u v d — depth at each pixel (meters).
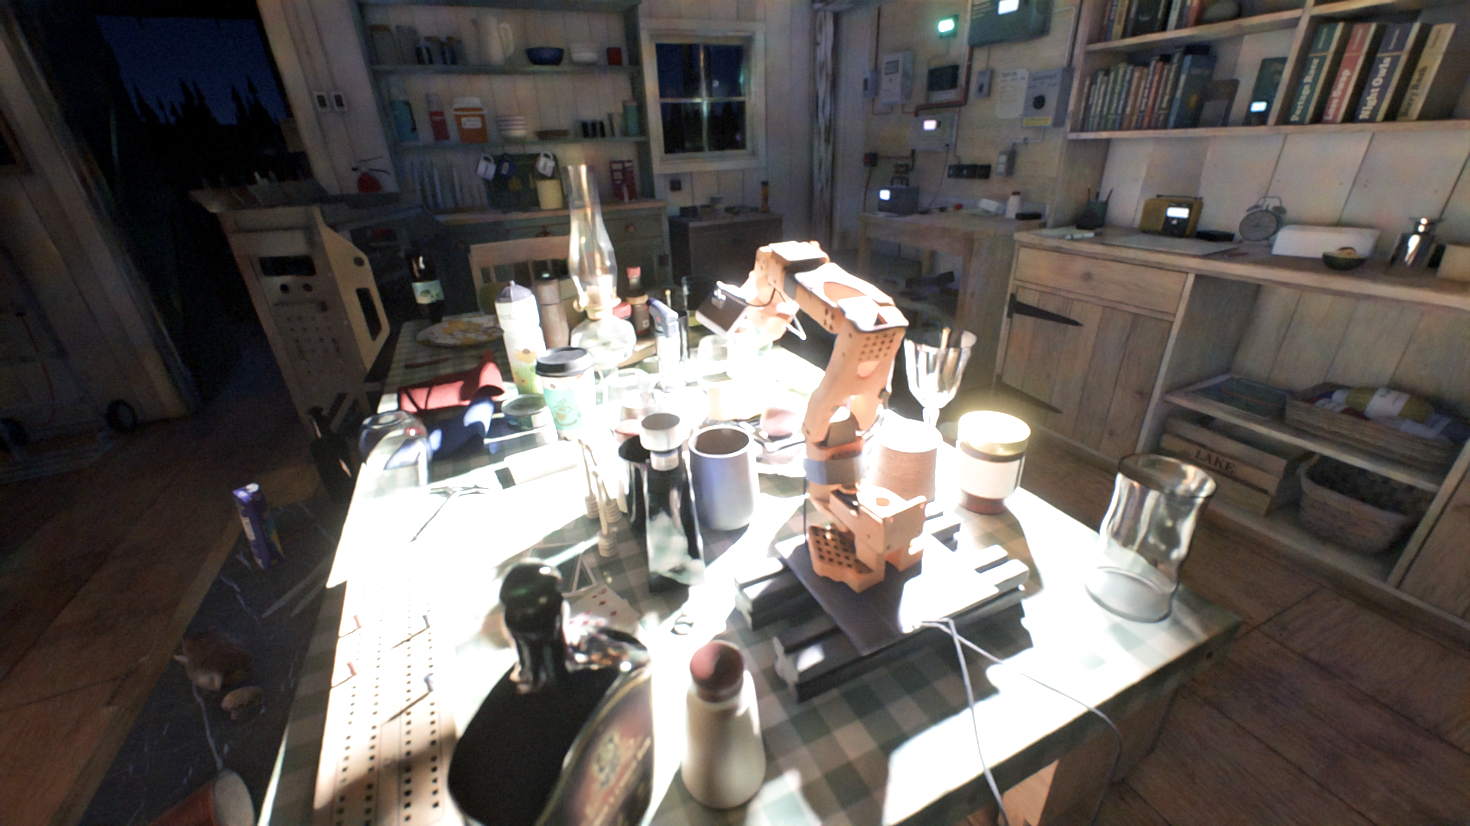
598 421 0.950
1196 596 0.546
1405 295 1.281
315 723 0.464
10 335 2.548
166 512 2.106
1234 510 1.720
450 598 0.587
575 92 3.096
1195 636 0.504
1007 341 2.328
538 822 0.279
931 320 2.958
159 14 4.111
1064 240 1.993
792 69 3.546
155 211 2.971
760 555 0.627
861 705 0.457
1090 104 2.019
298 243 1.874
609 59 3.032
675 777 0.412
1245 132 1.612
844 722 0.445
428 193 2.807
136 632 1.568
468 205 3.086
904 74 2.970
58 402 2.552
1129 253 1.803
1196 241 1.823
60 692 1.398
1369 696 1.241
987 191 2.711
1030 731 0.432
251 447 2.556
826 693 0.468
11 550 1.934
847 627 0.472
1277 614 1.454
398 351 1.336
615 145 3.278
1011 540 0.632
